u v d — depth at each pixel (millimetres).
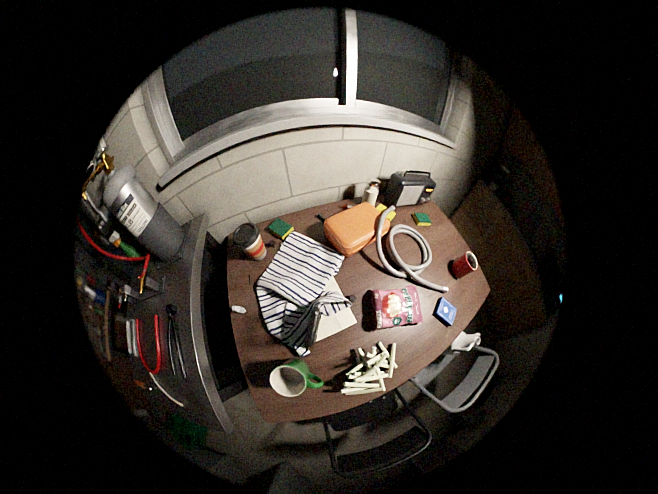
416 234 489
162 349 156
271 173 413
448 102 227
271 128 266
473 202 893
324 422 334
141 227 167
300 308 364
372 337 332
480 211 835
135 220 141
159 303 223
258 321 360
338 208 574
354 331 344
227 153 292
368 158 467
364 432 469
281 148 350
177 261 295
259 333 343
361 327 349
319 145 379
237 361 652
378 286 406
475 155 477
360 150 429
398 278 415
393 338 324
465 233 1130
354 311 372
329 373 287
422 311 353
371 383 262
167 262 289
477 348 305
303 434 485
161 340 169
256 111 283
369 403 391
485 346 622
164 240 253
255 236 368
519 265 398
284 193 502
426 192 502
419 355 284
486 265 877
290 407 228
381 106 328
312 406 232
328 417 362
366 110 341
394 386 246
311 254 447
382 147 430
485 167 607
